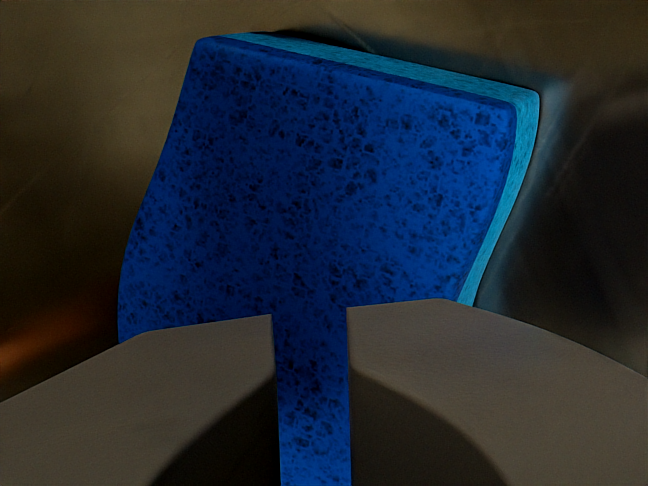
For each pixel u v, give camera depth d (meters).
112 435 0.063
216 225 0.162
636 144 0.169
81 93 0.202
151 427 0.065
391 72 0.161
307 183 0.157
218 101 0.162
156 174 0.166
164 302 0.166
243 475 0.070
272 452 0.076
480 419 0.063
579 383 0.069
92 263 0.202
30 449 0.062
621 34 0.170
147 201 0.166
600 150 0.171
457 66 0.178
